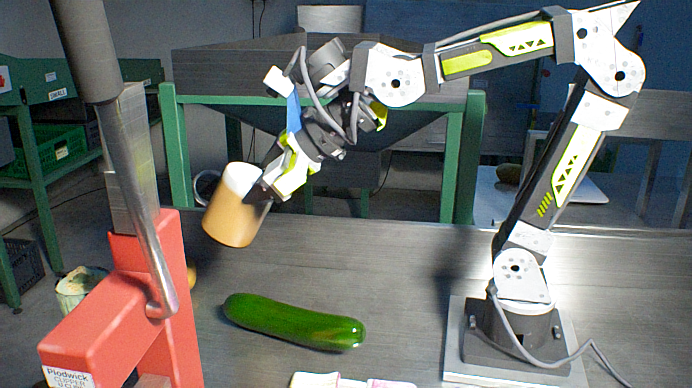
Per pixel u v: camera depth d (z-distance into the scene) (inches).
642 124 34.02
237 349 27.80
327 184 51.90
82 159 97.29
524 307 25.11
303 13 98.50
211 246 36.66
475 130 32.87
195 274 33.09
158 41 128.52
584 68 20.57
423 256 34.59
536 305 25.26
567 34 20.14
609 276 33.27
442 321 30.32
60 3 10.46
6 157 80.60
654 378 25.16
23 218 115.62
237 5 122.35
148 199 18.18
